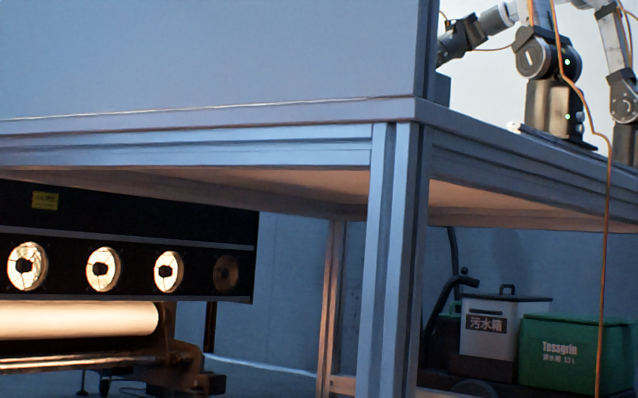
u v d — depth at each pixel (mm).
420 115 936
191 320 4528
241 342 4315
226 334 4377
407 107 933
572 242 3378
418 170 964
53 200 2145
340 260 2579
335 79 986
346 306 3970
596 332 2652
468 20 1917
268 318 4229
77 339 2758
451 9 2491
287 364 4135
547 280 3423
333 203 2545
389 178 963
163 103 1152
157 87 1162
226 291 2674
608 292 3276
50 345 2675
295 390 3637
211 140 1115
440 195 1978
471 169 1054
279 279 4212
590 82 2225
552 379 2722
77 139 1279
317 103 1006
